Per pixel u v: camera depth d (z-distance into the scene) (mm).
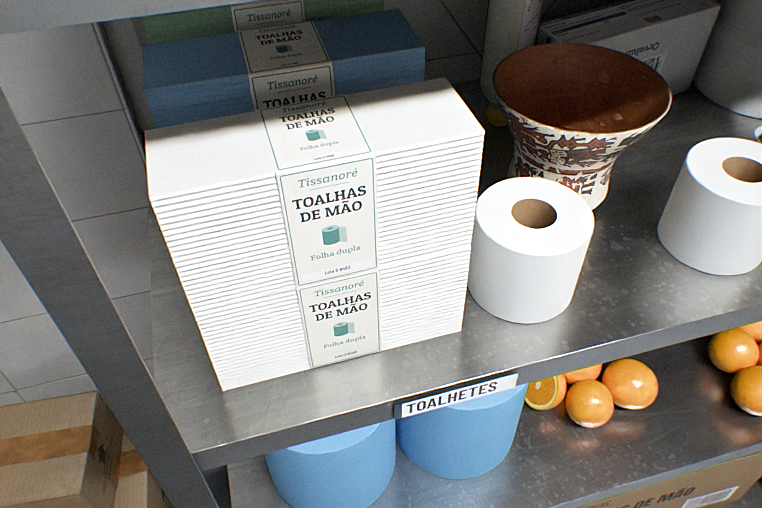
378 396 551
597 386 933
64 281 346
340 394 553
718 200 589
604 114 698
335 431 559
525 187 597
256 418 538
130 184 922
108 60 788
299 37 536
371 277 506
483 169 773
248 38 537
